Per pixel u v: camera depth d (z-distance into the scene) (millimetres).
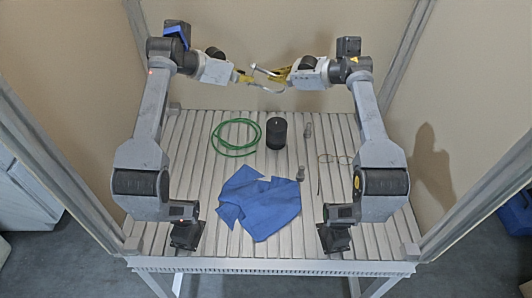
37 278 1617
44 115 570
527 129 548
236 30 970
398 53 994
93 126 735
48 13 574
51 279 1615
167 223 905
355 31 968
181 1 903
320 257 848
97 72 747
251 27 962
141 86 1017
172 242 863
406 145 1008
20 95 512
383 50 1018
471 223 672
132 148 519
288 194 959
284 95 1171
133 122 961
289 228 916
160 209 540
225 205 946
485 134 651
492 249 1773
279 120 1062
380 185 511
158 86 568
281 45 1009
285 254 851
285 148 1123
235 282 1624
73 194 601
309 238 884
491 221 1891
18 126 460
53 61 591
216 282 1622
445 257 1736
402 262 846
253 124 1185
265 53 1032
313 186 1002
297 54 1034
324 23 949
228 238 891
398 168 529
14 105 454
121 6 863
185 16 937
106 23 784
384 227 920
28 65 528
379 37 982
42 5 558
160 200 520
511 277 1671
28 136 480
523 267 1708
